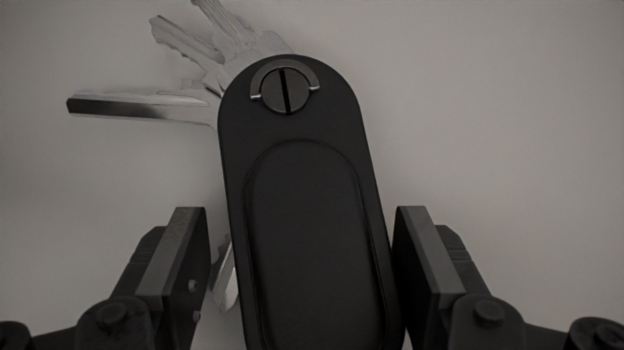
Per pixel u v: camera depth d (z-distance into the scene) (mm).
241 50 133
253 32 135
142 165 144
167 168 144
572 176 145
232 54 133
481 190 143
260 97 126
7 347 76
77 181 142
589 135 148
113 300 86
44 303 133
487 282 136
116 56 154
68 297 133
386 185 143
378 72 153
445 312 91
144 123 148
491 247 138
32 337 85
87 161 144
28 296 133
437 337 92
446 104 151
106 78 152
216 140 146
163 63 153
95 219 139
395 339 110
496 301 86
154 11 158
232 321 132
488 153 146
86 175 143
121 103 135
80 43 155
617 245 139
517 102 151
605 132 149
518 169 145
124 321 81
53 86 151
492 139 148
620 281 136
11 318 131
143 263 104
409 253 109
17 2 159
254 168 116
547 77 154
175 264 97
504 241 139
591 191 143
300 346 104
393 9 160
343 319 106
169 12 158
